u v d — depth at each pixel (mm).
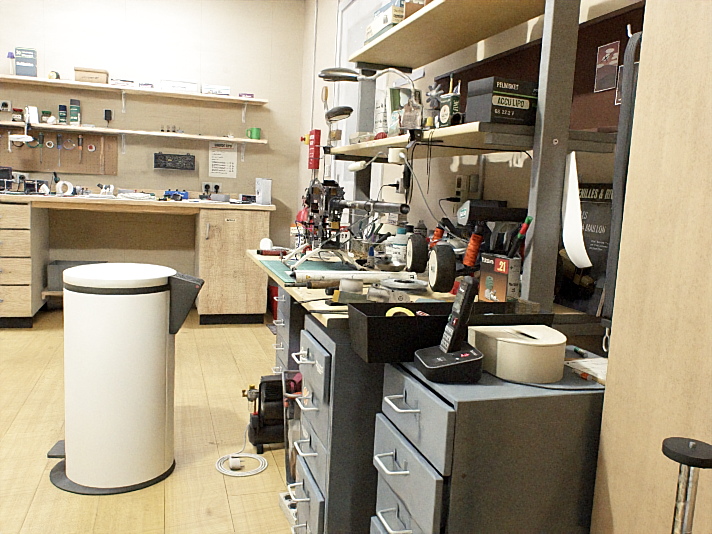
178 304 2008
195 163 4705
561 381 1045
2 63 4227
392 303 1211
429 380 1002
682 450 722
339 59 3809
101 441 1917
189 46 4578
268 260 2018
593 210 1432
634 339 918
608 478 969
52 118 4251
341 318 1201
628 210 934
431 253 1458
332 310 1259
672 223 851
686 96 831
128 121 4520
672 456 721
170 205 4011
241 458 2237
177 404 2741
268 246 2256
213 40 4624
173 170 4663
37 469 2075
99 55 4403
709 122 795
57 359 3309
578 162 1620
